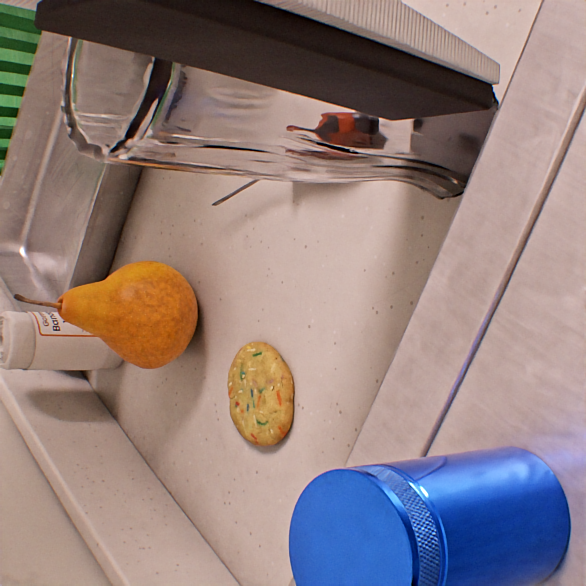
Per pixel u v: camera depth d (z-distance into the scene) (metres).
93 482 0.628
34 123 0.810
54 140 0.824
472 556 0.253
